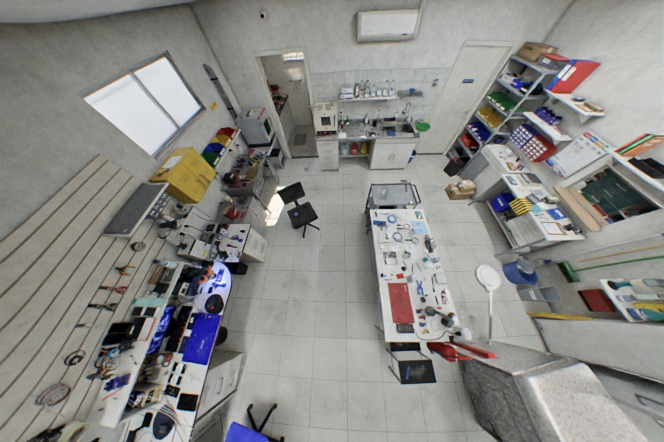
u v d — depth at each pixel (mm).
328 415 1619
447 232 2700
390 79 2487
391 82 2524
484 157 2678
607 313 1439
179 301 1610
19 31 733
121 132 1228
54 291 852
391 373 1784
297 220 2498
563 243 1829
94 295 1047
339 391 1727
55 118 863
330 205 3171
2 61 695
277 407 1674
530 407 978
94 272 1051
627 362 1129
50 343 817
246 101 2831
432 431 1486
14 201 731
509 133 2447
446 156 3748
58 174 889
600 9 1399
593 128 1541
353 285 2351
